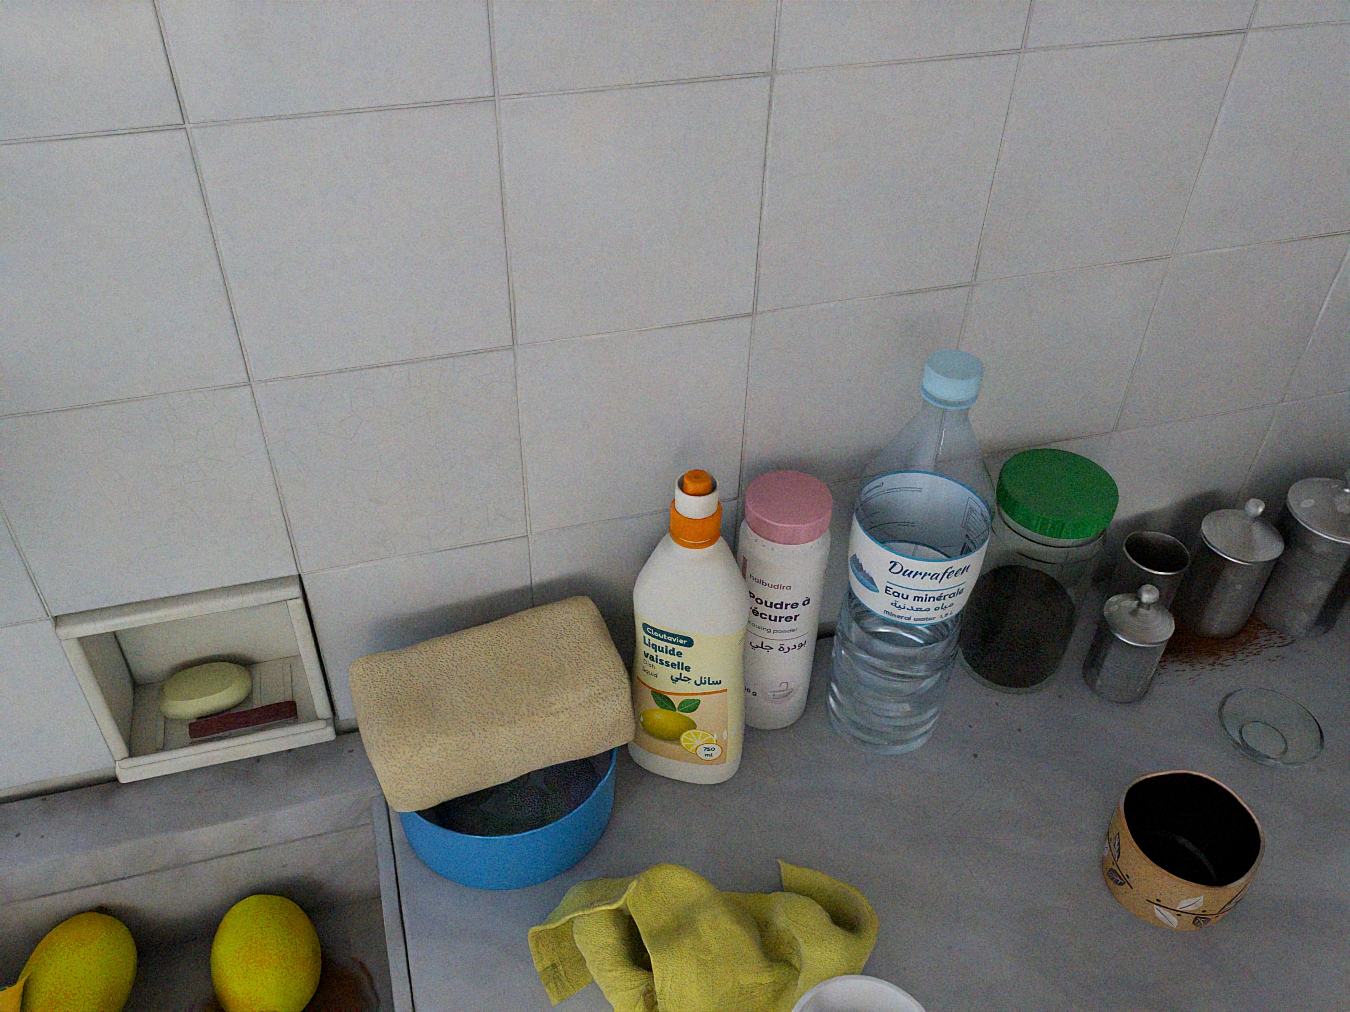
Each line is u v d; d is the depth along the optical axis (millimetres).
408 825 774
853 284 749
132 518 709
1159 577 922
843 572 924
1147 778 789
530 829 785
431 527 779
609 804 808
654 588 744
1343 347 921
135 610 749
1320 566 927
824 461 841
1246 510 915
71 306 616
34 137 560
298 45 566
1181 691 929
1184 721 906
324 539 760
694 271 709
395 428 721
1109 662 899
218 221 609
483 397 725
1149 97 722
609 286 700
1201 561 942
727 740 819
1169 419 917
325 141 599
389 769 710
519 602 846
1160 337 857
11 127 554
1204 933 772
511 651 770
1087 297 812
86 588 732
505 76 603
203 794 834
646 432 779
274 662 894
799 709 889
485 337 698
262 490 723
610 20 600
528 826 786
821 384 795
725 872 799
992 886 795
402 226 639
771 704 869
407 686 747
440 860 771
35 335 621
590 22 598
